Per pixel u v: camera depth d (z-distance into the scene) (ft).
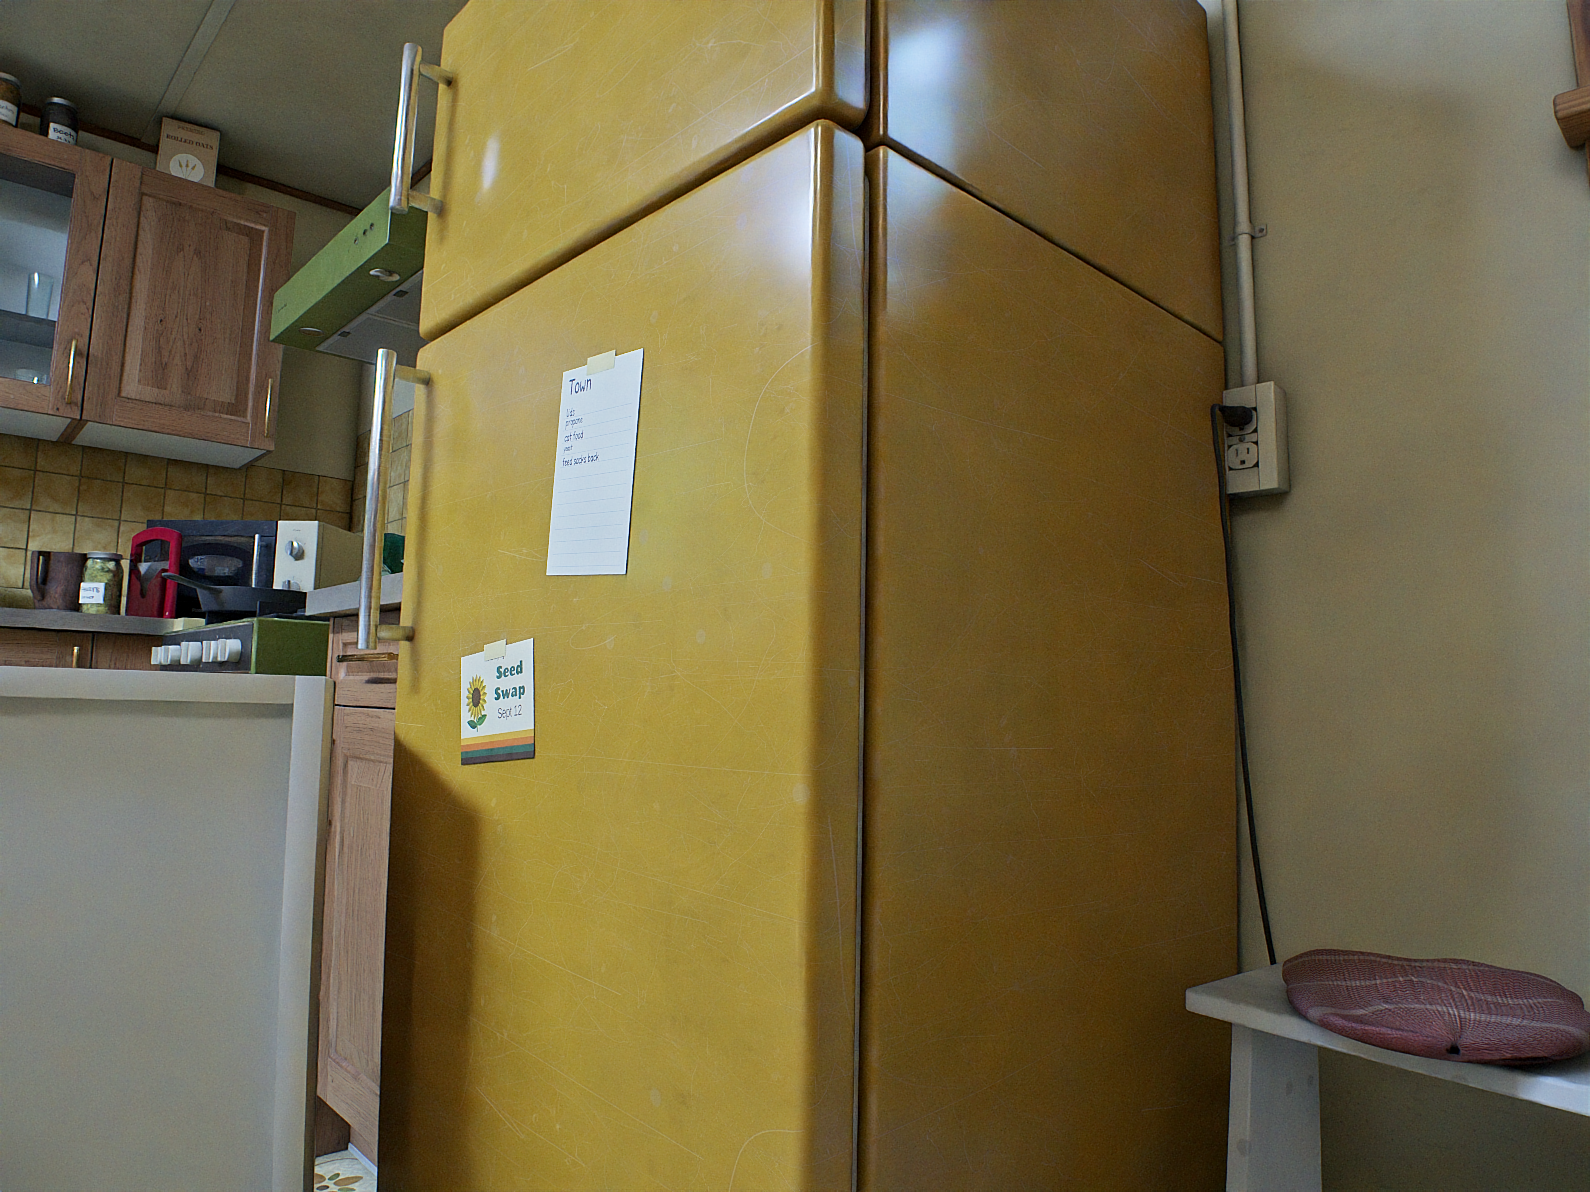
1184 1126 3.215
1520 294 3.164
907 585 2.414
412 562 3.804
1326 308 3.620
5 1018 2.660
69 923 2.745
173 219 8.736
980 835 2.551
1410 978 2.546
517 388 3.299
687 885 2.433
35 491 8.789
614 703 2.727
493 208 3.566
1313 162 3.690
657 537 2.646
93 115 9.022
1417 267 3.401
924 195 2.560
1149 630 3.227
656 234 2.778
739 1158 2.219
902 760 2.363
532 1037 2.897
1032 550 2.791
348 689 5.159
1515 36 3.213
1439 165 3.368
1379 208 3.506
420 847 3.548
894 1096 2.274
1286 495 3.677
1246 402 3.677
